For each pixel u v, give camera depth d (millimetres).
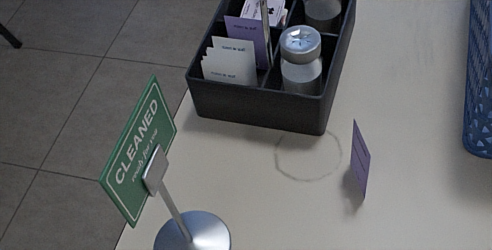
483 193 437
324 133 475
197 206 445
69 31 1673
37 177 1391
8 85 1570
